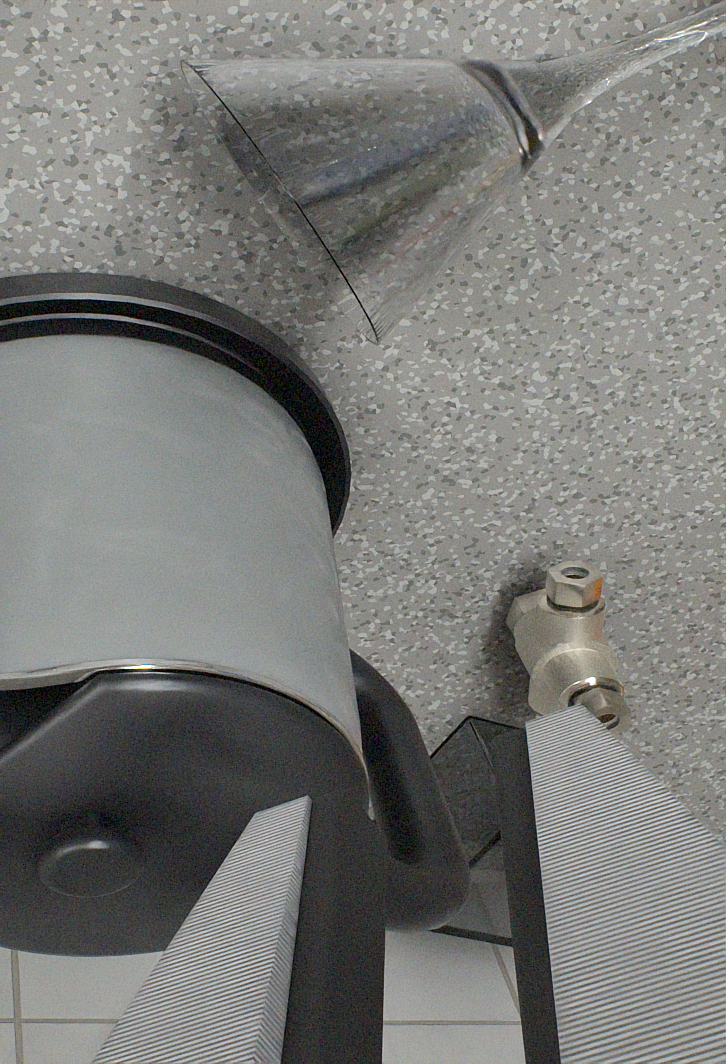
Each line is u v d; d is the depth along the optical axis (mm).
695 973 56
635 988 56
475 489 633
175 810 410
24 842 409
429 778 552
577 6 515
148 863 420
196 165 527
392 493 627
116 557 426
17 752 395
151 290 540
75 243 537
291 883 75
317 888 75
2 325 532
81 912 430
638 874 63
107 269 546
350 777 420
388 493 627
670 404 623
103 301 529
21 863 413
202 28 499
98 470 459
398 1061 668
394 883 475
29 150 514
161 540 436
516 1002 714
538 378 605
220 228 543
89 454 465
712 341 608
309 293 565
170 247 544
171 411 495
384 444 612
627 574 676
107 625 404
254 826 83
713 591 691
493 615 678
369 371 590
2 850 410
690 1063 51
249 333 547
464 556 654
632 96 538
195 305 543
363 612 664
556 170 551
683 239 577
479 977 723
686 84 539
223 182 533
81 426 477
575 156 549
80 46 496
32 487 452
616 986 57
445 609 671
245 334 546
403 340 584
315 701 416
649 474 643
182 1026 66
